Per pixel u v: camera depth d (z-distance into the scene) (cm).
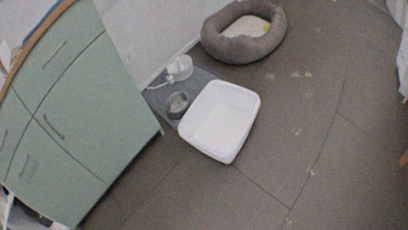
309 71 110.9
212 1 149.0
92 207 89.2
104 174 82.5
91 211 87.9
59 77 49.7
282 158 84.4
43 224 66.7
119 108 76.8
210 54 132.4
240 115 104.2
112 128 77.6
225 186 83.9
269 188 78.1
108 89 68.8
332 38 126.2
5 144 29.8
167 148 103.4
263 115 100.9
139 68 127.4
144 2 105.6
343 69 104.5
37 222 66.7
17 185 36.7
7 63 31.7
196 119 101.0
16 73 30.5
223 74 126.5
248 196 78.5
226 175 87.0
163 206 84.2
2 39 30.8
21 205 49.6
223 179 86.2
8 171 31.4
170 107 118.0
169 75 130.9
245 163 88.2
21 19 40.5
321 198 67.0
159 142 107.0
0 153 26.7
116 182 97.3
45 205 53.5
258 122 99.3
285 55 124.5
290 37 135.9
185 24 140.5
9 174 32.0
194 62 139.2
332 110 90.3
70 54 49.2
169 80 129.3
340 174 69.5
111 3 88.5
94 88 63.2
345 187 64.7
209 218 76.6
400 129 62.3
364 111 82.1
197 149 98.7
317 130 86.8
